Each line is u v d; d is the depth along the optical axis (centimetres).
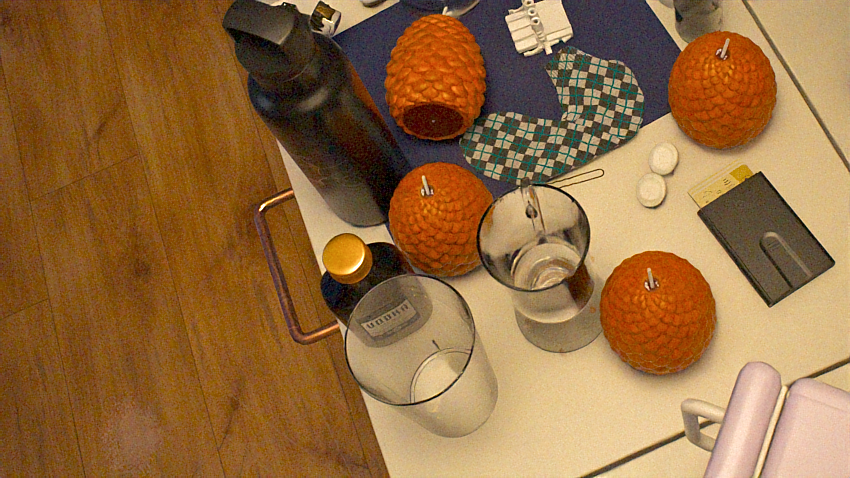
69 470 172.8
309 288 178.9
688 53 89.0
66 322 184.1
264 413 171.1
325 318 176.1
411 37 96.4
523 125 98.2
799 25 98.1
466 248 88.3
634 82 98.0
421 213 86.1
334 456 166.2
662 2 100.9
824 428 58.1
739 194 91.1
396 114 95.0
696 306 80.6
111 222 191.0
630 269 81.4
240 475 167.6
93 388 178.1
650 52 99.4
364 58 104.7
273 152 191.2
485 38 103.2
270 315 178.1
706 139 91.7
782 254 88.4
